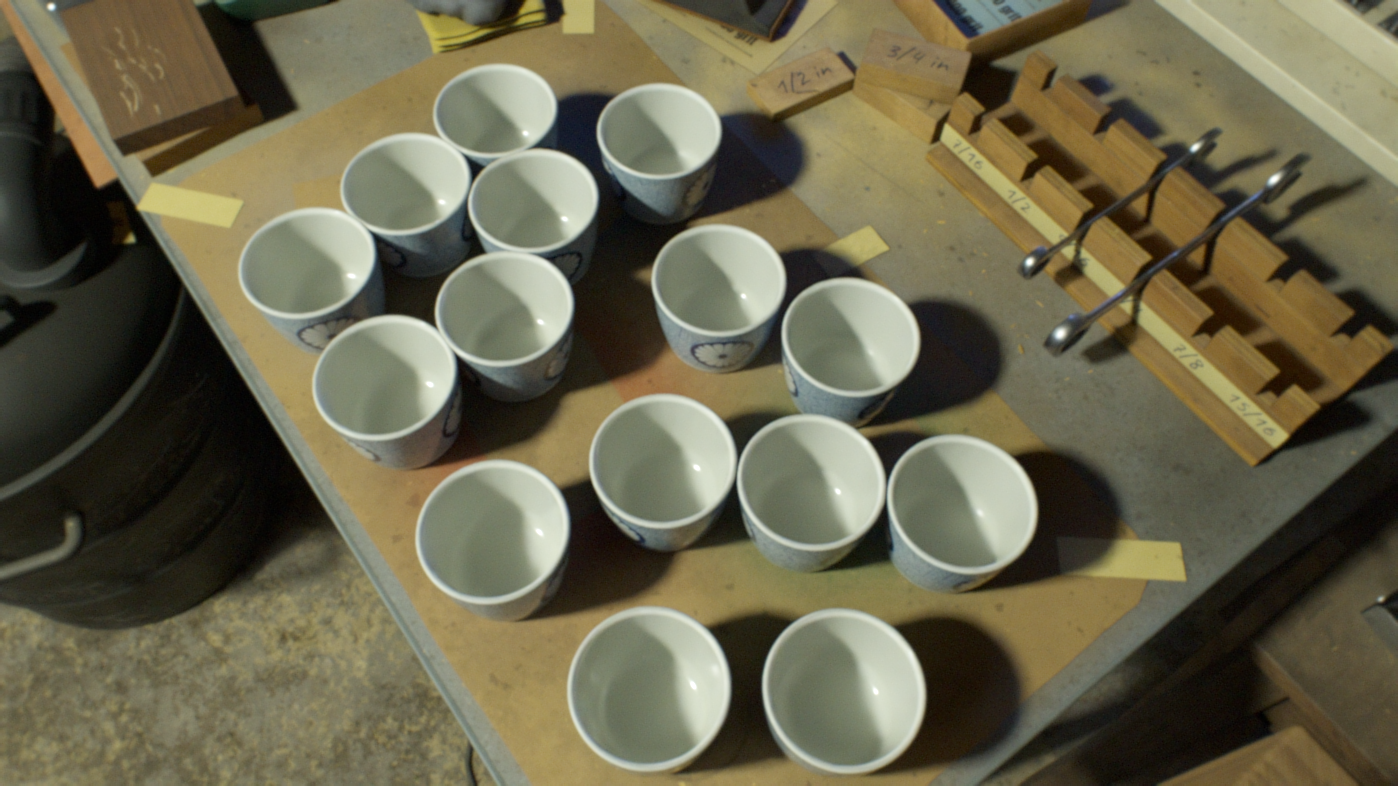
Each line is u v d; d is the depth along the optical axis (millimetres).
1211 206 732
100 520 1270
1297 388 666
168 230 774
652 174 796
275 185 795
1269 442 696
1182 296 697
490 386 684
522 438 702
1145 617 654
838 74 841
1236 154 827
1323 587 785
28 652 1542
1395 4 838
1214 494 693
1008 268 773
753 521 610
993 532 663
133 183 794
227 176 798
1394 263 782
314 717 1507
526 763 606
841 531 665
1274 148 831
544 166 742
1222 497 692
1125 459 703
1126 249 714
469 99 781
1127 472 699
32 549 1249
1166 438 711
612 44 868
